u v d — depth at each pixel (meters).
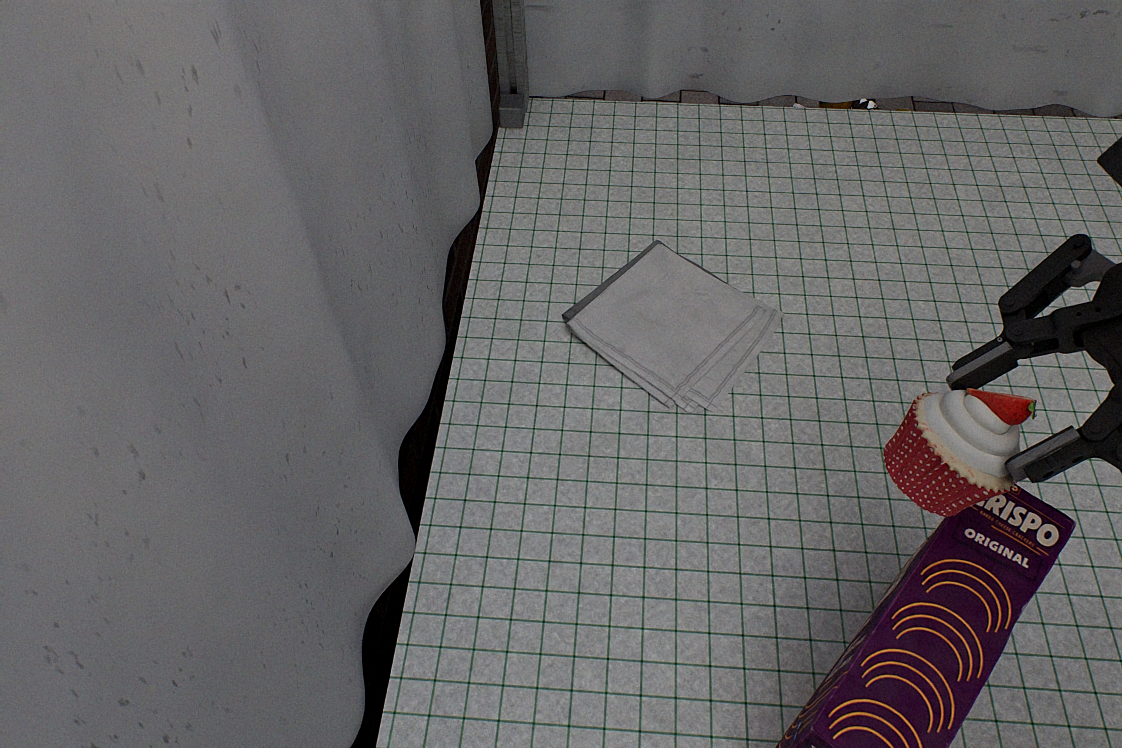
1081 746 0.608
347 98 0.532
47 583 0.280
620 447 0.762
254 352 0.431
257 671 0.451
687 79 1.061
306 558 0.521
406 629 0.666
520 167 0.987
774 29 0.982
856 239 0.911
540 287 0.876
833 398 0.790
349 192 0.563
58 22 0.274
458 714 0.628
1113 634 0.656
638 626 0.665
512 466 0.752
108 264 0.296
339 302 0.550
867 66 1.017
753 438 0.765
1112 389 0.446
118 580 0.323
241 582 0.411
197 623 0.384
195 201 0.360
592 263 0.895
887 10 0.963
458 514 0.725
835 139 1.009
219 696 0.417
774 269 0.886
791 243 0.908
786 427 0.772
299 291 0.444
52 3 0.270
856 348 0.824
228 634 0.413
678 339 0.822
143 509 0.328
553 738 0.617
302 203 0.468
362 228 0.592
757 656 0.650
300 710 0.517
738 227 0.924
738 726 0.620
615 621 0.668
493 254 0.905
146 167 0.328
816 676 0.640
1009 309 0.493
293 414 0.482
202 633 0.390
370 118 0.575
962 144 1.000
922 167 0.977
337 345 0.498
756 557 0.698
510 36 0.975
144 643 0.344
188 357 0.362
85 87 0.289
